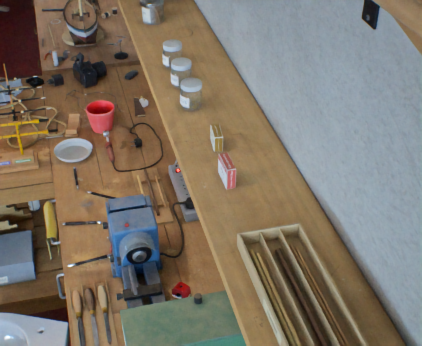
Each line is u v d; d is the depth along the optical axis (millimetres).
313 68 1122
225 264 1058
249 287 1018
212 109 1445
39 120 2458
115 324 1770
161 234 2062
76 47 3256
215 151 1312
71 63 3118
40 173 2315
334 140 1080
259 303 992
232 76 1568
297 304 985
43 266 2799
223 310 1245
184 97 1417
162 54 1582
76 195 2216
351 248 1077
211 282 1897
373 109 928
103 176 2303
